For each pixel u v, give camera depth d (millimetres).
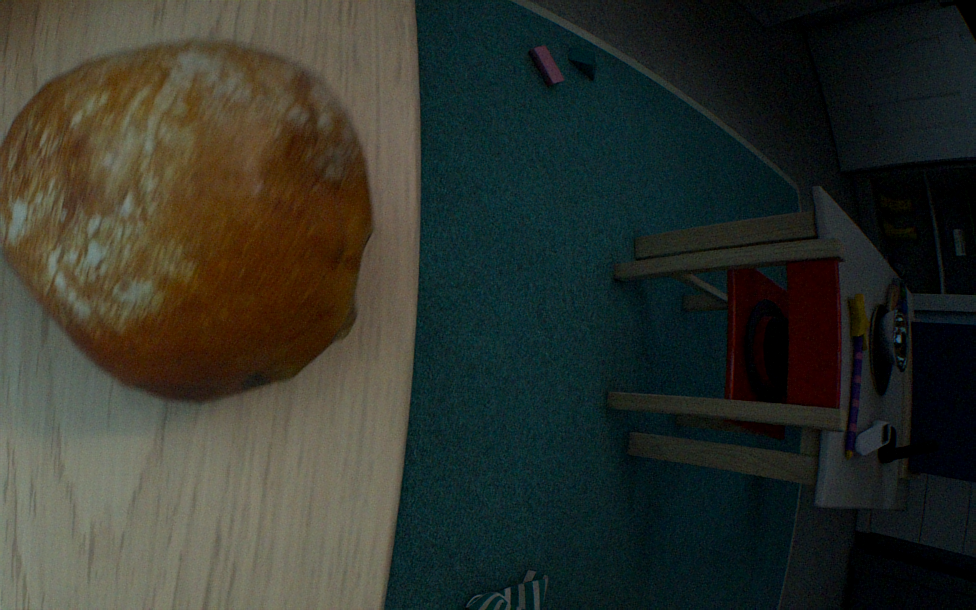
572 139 1031
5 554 194
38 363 191
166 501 202
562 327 1057
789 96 1231
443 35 959
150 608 204
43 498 195
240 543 208
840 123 1247
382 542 218
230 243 137
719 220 1144
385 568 219
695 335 1144
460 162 987
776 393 839
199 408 201
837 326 574
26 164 143
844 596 1519
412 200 208
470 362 1023
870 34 896
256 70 138
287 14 193
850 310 619
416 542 1035
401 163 206
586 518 1111
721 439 1194
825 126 1303
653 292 1103
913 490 1189
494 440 1047
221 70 135
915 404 703
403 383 213
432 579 1050
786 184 1220
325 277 152
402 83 203
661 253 1010
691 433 1164
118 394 196
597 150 1046
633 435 1102
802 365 649
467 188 993
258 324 150
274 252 140
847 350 623
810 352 631
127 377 168
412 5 201
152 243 137
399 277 209
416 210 209
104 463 197
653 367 1118
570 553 1111
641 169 1075
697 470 1180
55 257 148
